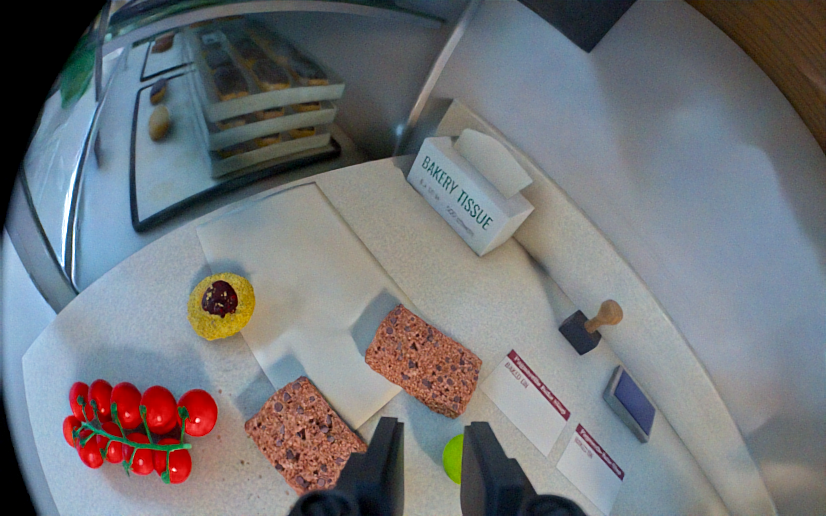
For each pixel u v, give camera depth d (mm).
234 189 326
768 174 212
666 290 358
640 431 353
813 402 262
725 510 406
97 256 149
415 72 366
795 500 318
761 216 240
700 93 216
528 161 360
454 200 347
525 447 272
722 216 272
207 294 166
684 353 356
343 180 316
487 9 278
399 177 369
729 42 158
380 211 323
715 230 284
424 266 317
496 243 373
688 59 201
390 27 336
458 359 267
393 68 380
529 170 364
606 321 331
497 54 315
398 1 299
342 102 476
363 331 246
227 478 134
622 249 369
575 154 341
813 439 272
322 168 436
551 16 167
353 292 257
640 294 360
